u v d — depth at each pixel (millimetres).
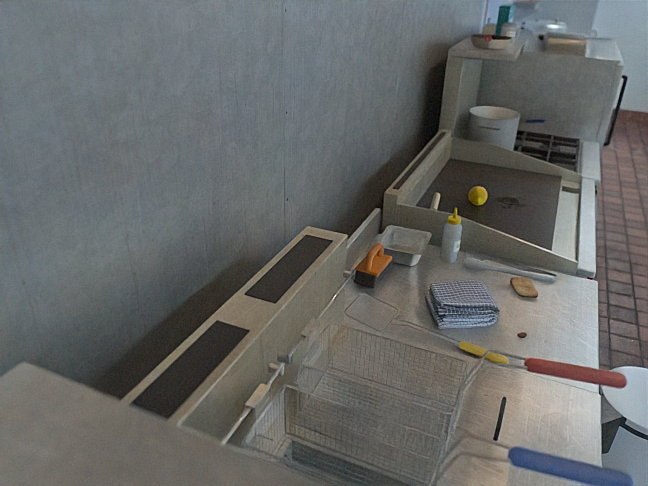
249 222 1354
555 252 1915
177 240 1091
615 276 3488
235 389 960
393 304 1600
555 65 2985
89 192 849
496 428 1120
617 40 6563
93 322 919
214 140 1136
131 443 516
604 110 2983
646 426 1589
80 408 554
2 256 729
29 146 731
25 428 529
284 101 1382
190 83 1021
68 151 794
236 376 952
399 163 2612
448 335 1474
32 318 798
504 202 2242
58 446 511
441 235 1932
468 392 1257
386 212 1985
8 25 665
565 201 2321
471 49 2539
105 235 901
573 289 1690
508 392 1259
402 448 1093
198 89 1048
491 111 2856
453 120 2680
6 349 766
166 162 1007
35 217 765
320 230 1382
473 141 2632
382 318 1537
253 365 1009
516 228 2030
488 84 3177
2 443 512
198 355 943
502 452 1105
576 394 1260
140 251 993
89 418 542
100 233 890
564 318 1552
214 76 1086
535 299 1637
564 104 3052
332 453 1108
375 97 2059
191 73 1017
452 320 1489
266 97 1297
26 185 740
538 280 1734
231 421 973
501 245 1853
